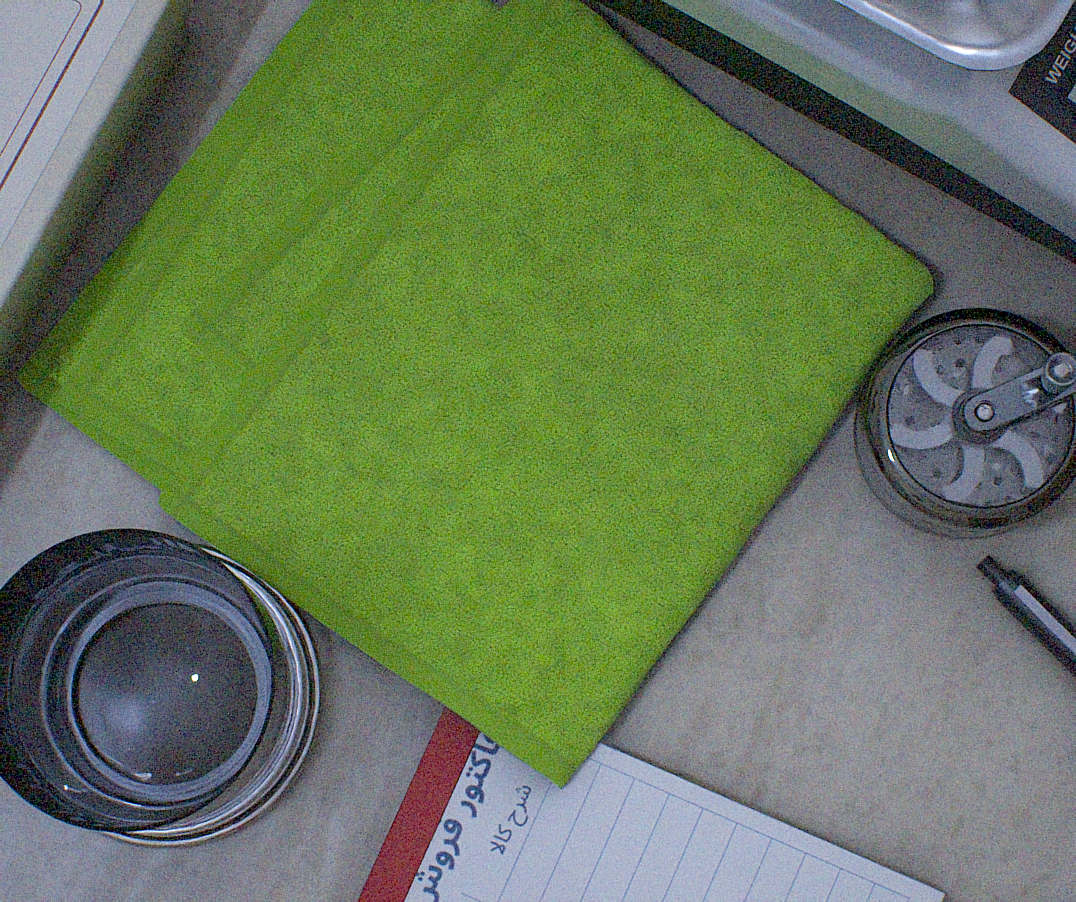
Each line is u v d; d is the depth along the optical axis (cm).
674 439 78.1
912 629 78.2
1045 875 77.3
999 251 79.7
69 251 79.1
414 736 77.7
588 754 76.4
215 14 80.6
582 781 76.7
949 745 77.8
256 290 78.8
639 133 79.2
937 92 70.4
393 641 77.3
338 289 78.6
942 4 67.7
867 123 76.0
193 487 78.0
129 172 79.9
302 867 77.2
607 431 78.1
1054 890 77.2
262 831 77.4
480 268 78.7
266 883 77.2
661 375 78.3
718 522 77.4
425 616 77.4
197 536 78.5
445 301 78.6
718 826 76.5
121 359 78.8
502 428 78.1
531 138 79.3
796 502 78.7
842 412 79.0
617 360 78.4
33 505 78.6
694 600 77.3
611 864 76.4
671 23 77.0
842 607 78.3
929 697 77.9
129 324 78.9
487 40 79.6
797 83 76.0
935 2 67.7
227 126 79.9
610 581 77.5
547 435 78.1
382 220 78.9
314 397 78.2
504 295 78.6
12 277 74.1
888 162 80.0
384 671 78.0
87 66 74.9
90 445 78.8
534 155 79.2
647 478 77.9
